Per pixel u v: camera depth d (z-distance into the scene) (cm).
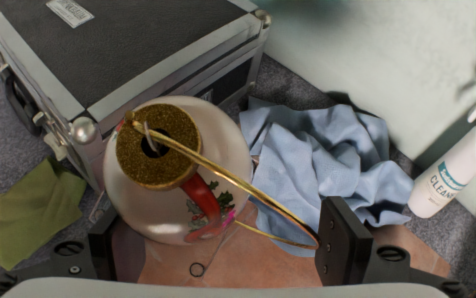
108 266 9.9
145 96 32.9
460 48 34.7
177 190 8.8
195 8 40.3
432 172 40.8
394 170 39.4
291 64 56.7
